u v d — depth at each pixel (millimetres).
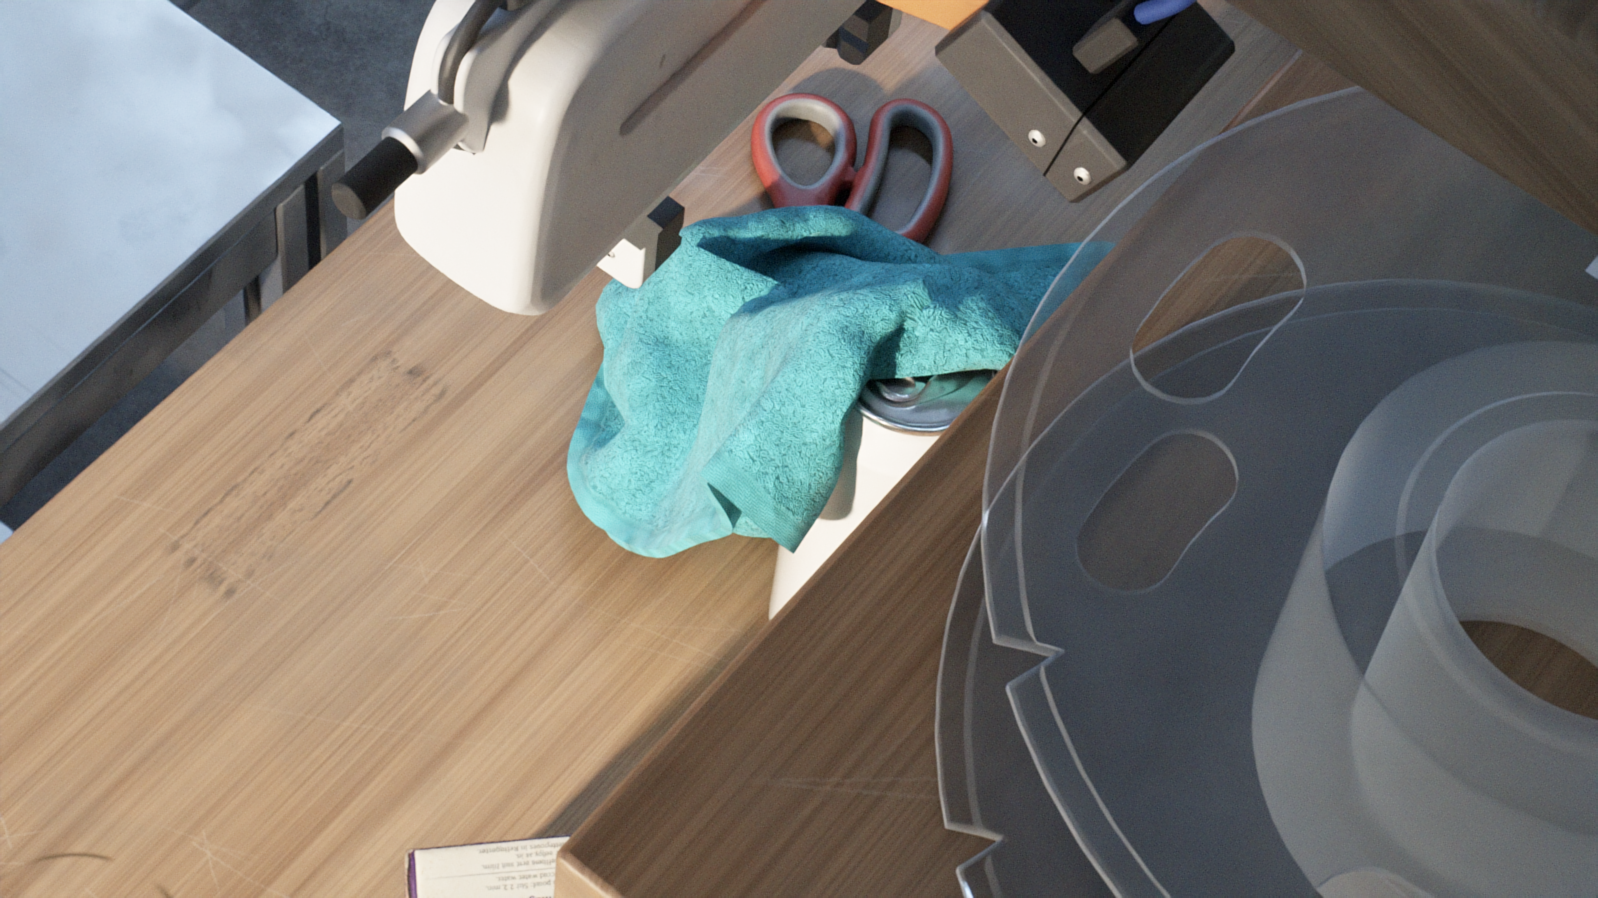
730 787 561
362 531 1119
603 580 1117
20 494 2078
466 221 643
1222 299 635
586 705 1087
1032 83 640
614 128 640
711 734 566
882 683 576
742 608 1115
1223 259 641
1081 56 640
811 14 697
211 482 1125
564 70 615
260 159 1339
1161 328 629
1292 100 668
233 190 1328
